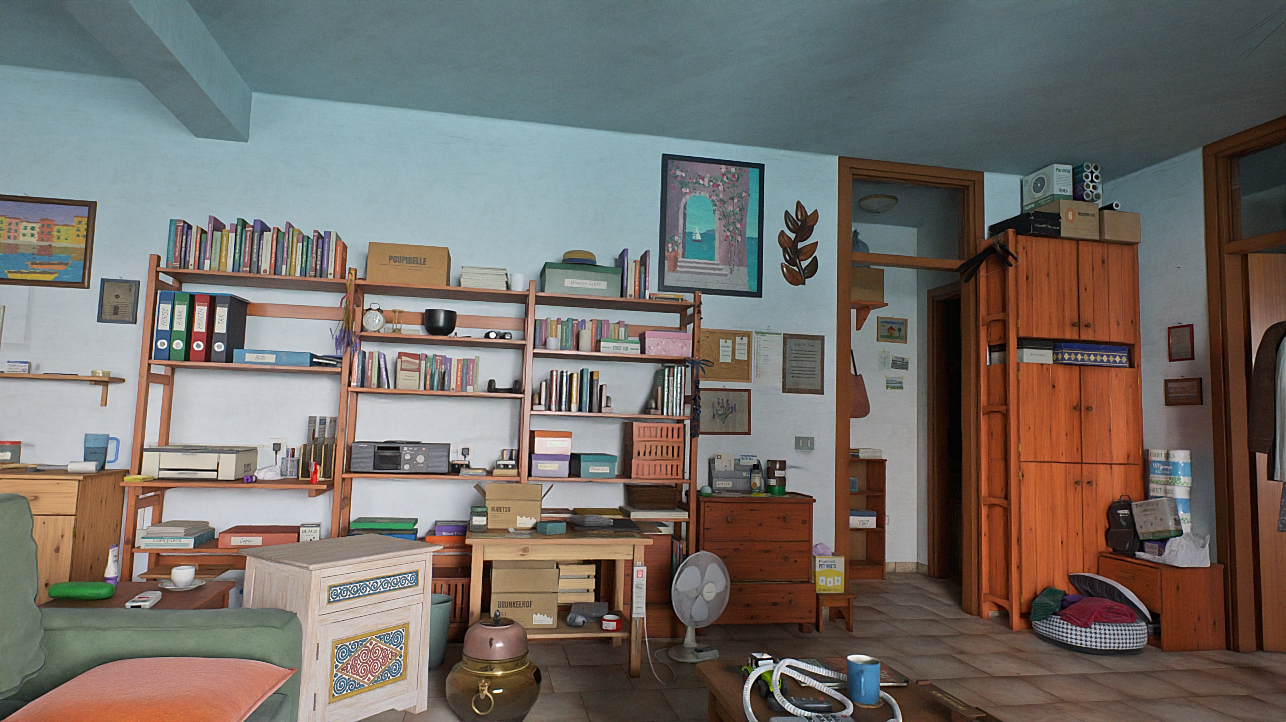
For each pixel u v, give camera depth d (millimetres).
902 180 4719
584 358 4087
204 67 3307
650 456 3898
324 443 3861
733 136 4349
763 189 4461
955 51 3301
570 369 4181
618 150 4337
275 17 3203
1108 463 4433
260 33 3342
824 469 4429
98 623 1752
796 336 4450
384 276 3726
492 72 3645
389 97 3970
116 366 3736
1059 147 4354
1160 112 3846
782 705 1748
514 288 3854
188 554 3733
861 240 5896
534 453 3804
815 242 4492
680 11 3054
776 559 4023
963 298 4780
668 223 4336
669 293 4328
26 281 3668
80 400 3693
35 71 3770
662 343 3964
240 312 3737
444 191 4122
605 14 3095
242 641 1784
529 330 3819
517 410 4106
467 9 3091
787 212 4480
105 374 3616
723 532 3977
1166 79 3493
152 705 1365
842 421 4461
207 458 3433
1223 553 4026
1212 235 4176
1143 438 4563
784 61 3441
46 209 3720
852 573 5531
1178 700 3178
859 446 5907
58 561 3216
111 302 3747
